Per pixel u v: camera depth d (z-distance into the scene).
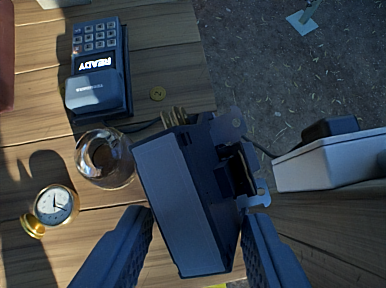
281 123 1.334
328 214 0.122
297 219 0.161
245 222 0.088
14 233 0.287
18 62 0.354
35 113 0.332
